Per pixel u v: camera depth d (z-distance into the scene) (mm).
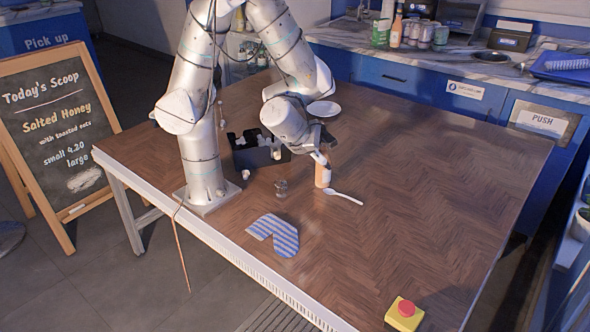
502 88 1759
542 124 1725
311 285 1037
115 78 4153
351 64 2230
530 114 1738
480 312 1753
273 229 1203
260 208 1299
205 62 961
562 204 2345
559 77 1667
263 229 1208
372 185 1392
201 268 1986
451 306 978
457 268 1077
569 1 1910
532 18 2026
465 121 1774
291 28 988
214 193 1293
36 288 1908
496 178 1414
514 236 2113
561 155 1726
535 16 2014
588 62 1724
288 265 1095
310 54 1052
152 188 1406
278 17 952
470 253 1121
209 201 1292
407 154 1556
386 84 2138
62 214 2016
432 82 1960
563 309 1099
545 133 1734
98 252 2092
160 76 4183
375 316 958
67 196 2028
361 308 977
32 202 2454
